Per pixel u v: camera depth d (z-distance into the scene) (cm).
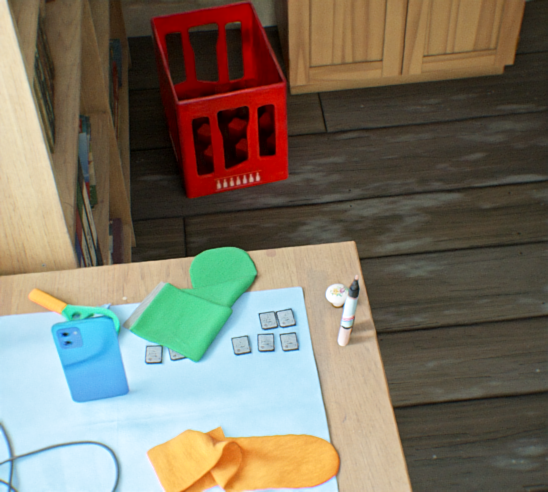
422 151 289.4
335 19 285.4
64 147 171.2
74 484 123.5
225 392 131.7
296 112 303.3
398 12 285.2
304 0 278.9
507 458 220.2
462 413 228.3
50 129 168.7
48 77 176.9
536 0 340.6
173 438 126.2
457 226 268.5
